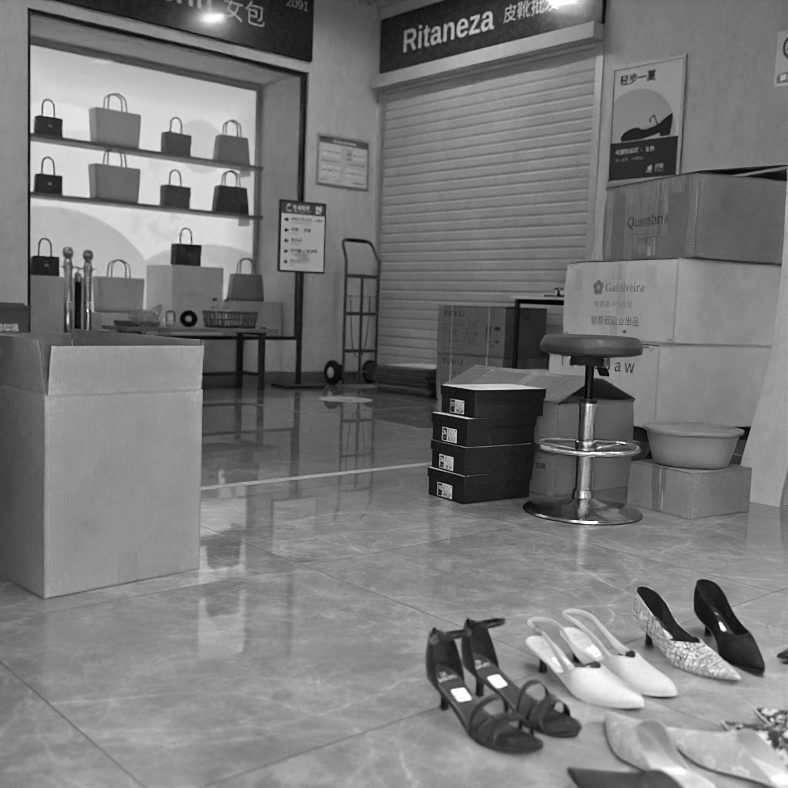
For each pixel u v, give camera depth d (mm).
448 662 1555
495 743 1398
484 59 6848
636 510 3084
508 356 6304
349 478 3548
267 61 7214
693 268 3612
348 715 1494
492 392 3160
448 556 2478
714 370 3706
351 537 2644
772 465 3354
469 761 1356
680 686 1660
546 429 3340
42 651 1716
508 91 6836
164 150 7296
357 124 7827
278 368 7544
